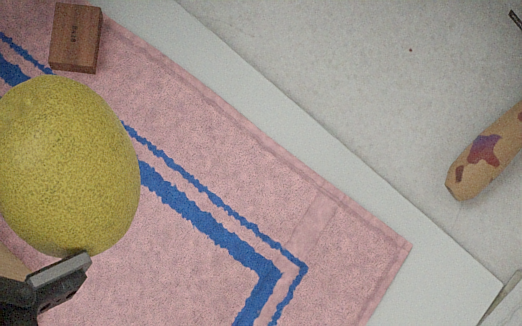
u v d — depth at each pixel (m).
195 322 0.883
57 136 0.575
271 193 0.897
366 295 0.888
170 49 0.913
